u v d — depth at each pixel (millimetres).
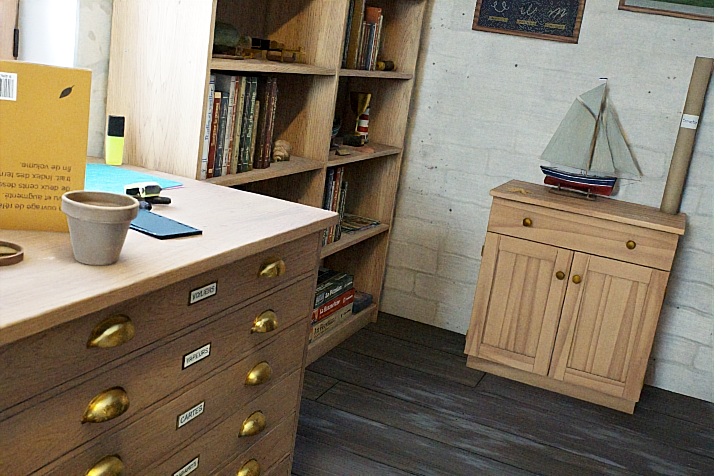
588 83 3302
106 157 2015
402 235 3736
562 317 3075
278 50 2502
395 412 2806
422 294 3757
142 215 1532
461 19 3466
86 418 1193
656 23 3165
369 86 3494
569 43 3304
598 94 3163
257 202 1831
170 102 2040
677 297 3306
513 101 3435
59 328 1098
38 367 1077
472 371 3273
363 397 2887
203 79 1990
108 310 1189
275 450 1896
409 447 2572
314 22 2696
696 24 3112
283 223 1667
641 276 2934
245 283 1569
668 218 3024
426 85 3576
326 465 2391
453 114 3548
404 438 2626
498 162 3506
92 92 2089
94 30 2044
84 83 1316
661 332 3352
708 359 3295
